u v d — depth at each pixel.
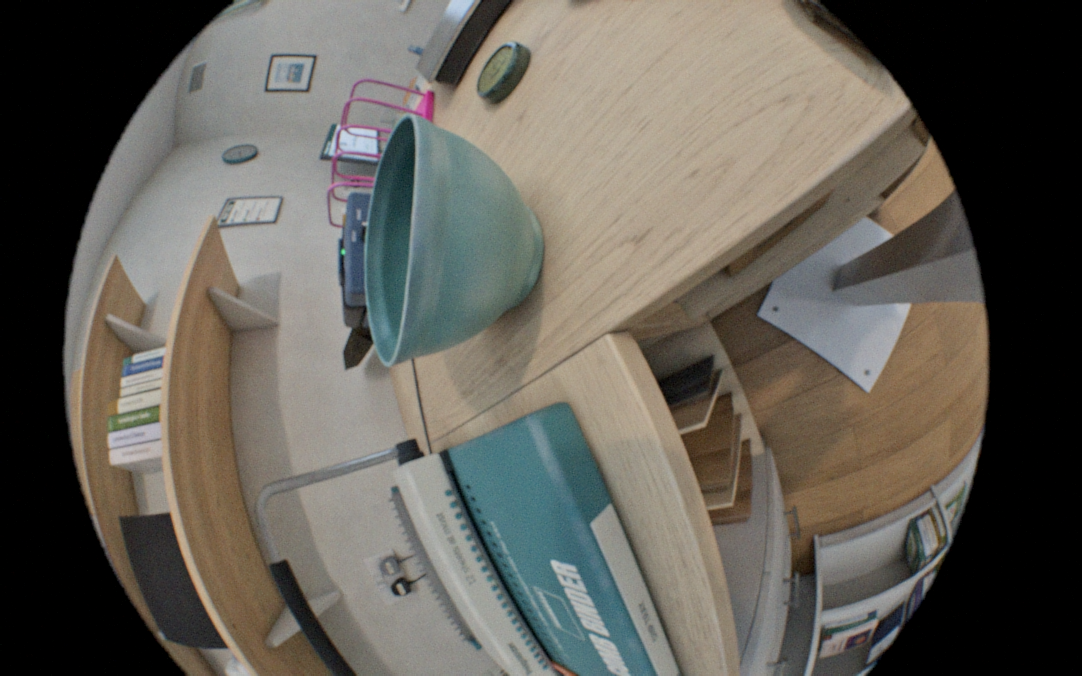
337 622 0.301
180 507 0.107
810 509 0.465
